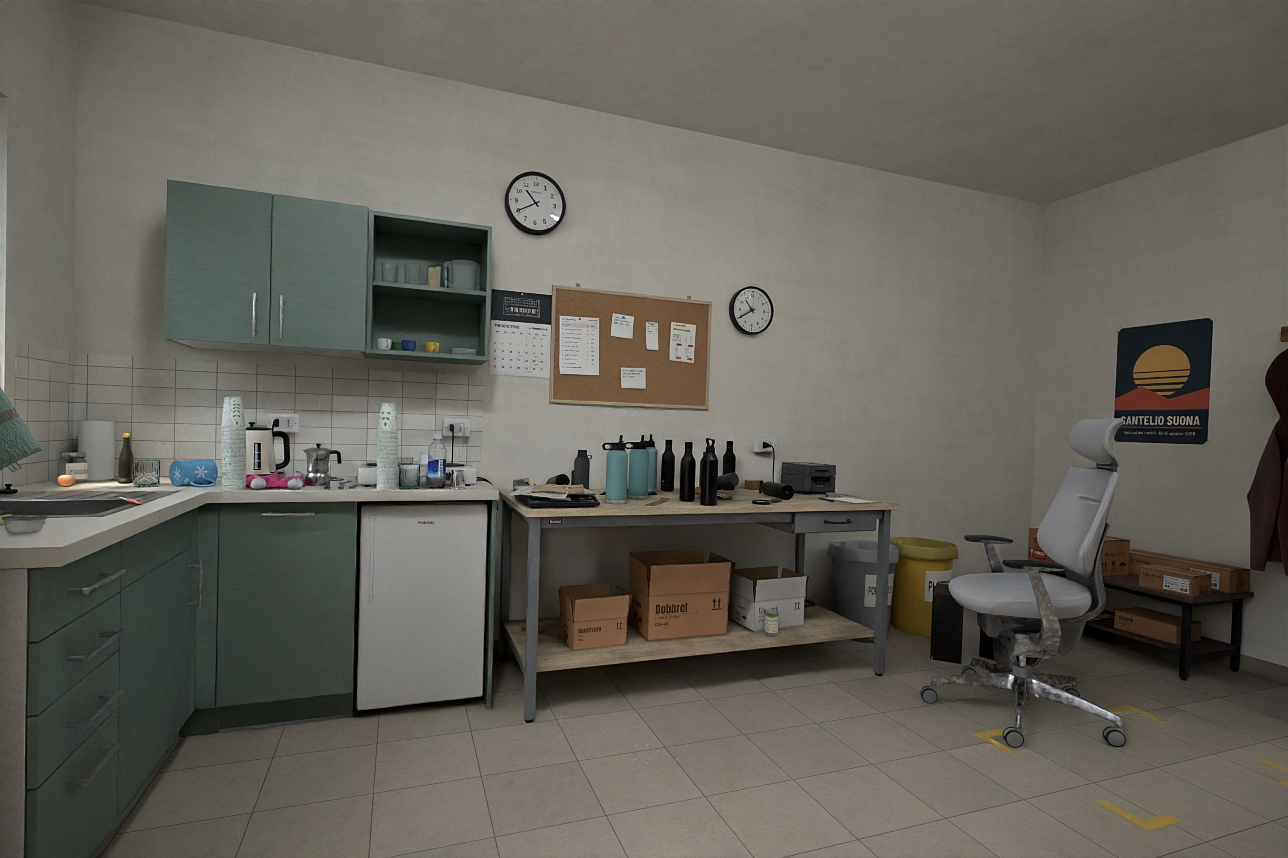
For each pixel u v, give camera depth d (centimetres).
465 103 310.2
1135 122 327.7
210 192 246.7
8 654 126.0
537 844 179.7
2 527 146.6
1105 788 217.8
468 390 314.0
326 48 284.3
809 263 381.2
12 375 219.7
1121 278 398.2
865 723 260.9
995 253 432.5
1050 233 442.7
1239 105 308.1
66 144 251.0
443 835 182.3
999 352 436.4
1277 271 327.2
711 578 300.5
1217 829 196.6
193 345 264.9
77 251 259.4
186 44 270.2
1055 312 438.0
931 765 229.3
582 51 280.5
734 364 365.6
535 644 251.8
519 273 321.7
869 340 398.2
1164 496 373.2
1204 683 315.9
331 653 243.5
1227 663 342.7
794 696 285.2
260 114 280.4
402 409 303.6
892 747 241.6
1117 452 398.1
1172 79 287.8
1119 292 399.2
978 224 426.5
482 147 313.6
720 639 298.0
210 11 260.7
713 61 285.0
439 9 254.8
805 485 342.2
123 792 169.6
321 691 242.7
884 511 310.0
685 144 351.1
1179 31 254.1
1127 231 395.6
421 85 303.0
